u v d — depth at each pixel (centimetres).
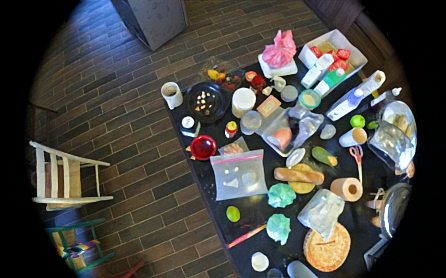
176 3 183.6
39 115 198.3
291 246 75.7
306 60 97.9
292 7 236.6
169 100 85.8
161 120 191.8
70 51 224.9
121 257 155.1
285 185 78.2
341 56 93.6
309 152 87.0
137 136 187.4
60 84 209.5
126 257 155.3
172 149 183.0
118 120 192.9
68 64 218.2
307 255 71.8
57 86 208.9
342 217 78.3
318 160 83.8
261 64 96.6
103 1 253.8
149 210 167.2
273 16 231.0
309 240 73.0
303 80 93.8
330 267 69.9
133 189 172.7
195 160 87.0
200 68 208.7
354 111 92.6
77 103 200.5
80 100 201.4
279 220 74.1
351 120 87.5
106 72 211.1
